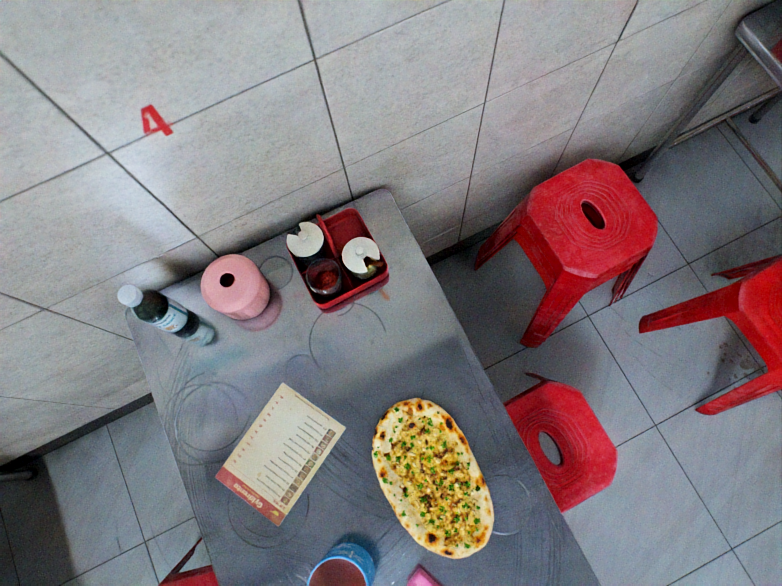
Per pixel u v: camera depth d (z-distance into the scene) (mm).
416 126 1007
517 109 1132
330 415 1005
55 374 1241
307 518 958
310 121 847
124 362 1371
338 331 1049
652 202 1889
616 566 1580
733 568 1563
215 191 895
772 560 1565
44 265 857
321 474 977
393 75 840
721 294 1411
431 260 1819
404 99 911
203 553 1646
